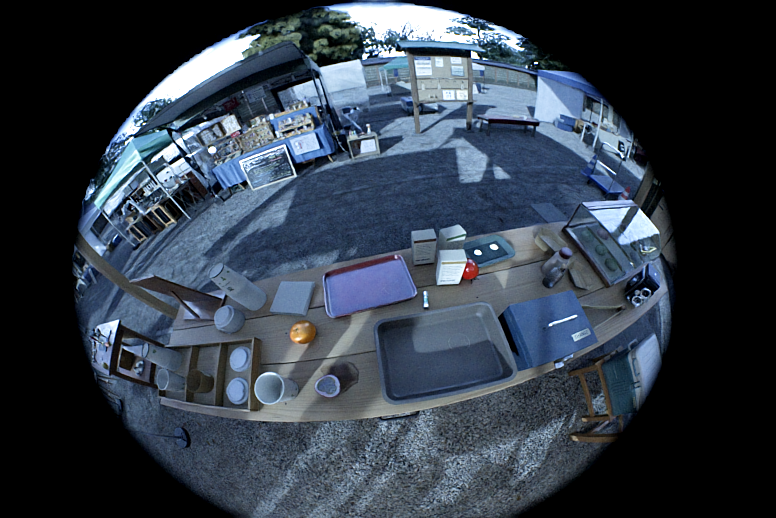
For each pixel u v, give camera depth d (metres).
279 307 0.600
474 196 2.140
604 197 1.889
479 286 0.555
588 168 2.145
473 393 0.396
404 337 0.503
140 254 3.123
